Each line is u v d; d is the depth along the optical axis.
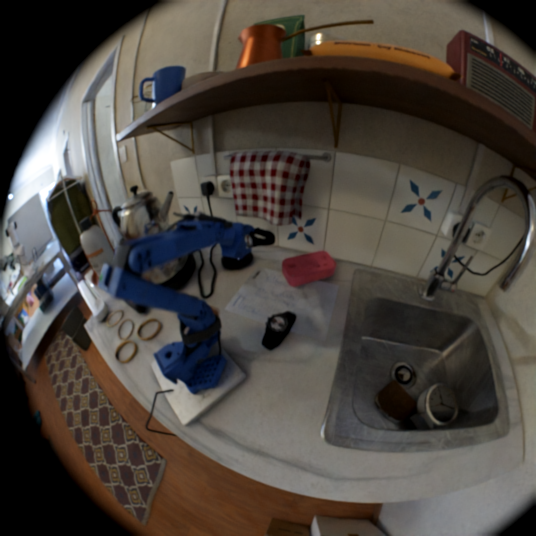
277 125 0.344
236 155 0.361
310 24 0.137
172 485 0.359
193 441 0.169
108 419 0.468
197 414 0.197
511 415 0.170
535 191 0.212
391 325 0.495
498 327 0.381
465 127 0.185
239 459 0.166
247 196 0.418
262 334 0.343
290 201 0.413
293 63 0.122
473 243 0.356
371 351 0.509
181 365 0.202
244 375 0.265
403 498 0.115
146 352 0.262
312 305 0.411
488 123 0.118
